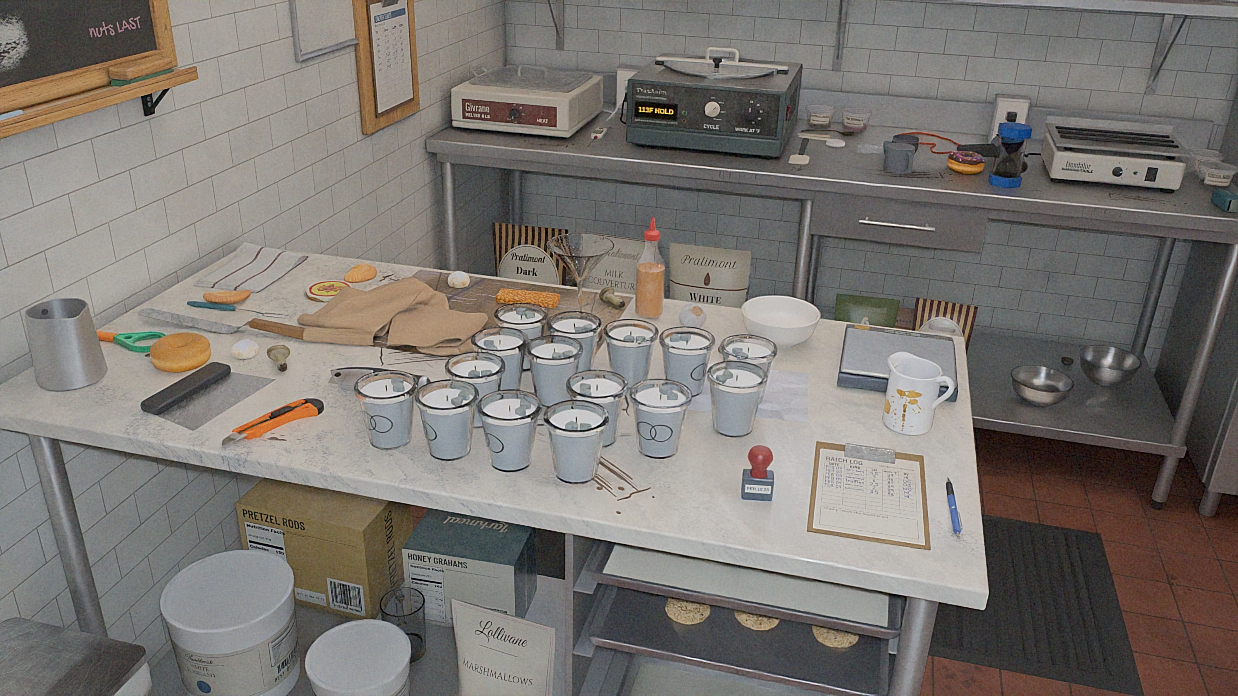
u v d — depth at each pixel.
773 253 3.635
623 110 3.386
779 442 1.511
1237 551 2.790
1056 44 3.116
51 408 1.542
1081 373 3.256
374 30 2.602
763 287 3.699
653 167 2.881
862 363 1.676
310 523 2.079
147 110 1.867
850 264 3.578
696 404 1.607
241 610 1.849
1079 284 3.403
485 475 1.410
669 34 3.405
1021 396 3.041
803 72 3.345
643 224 3.717
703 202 3.622
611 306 1.945
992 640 2.436
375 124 2.688
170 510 2.100
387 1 2.632
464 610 1.775
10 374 1.650
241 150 2.167
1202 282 3.087
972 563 1.262
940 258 3.487
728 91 2.857
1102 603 2.570
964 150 2.975
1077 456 3.217
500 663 1.763
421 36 2.919
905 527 1.320
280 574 1.943
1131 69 3.092
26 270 1.653
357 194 2.682
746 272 3.186
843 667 1.508
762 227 3.605
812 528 1.314
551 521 1.340
